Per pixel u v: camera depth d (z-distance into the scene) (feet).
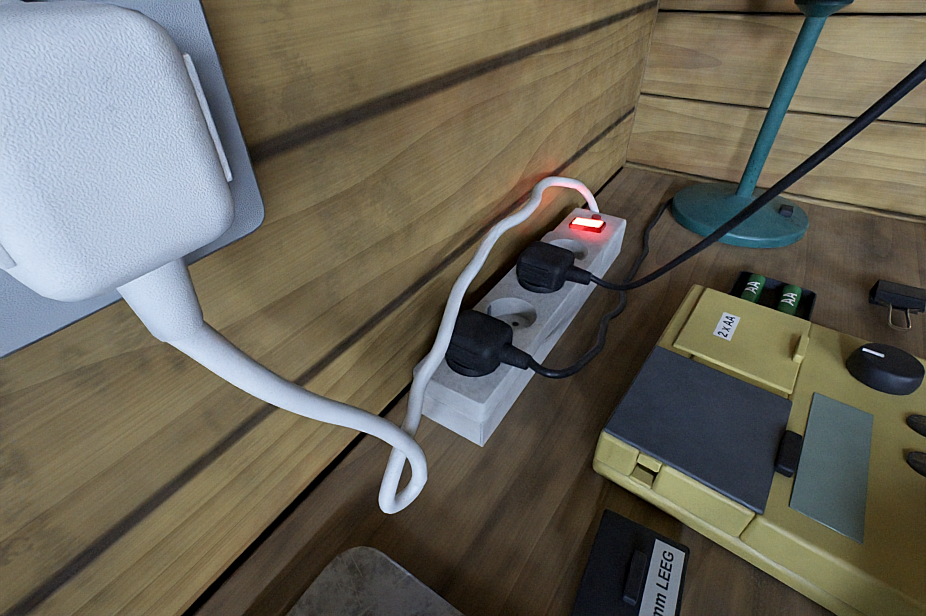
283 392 0.424
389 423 0.626
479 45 0.900
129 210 0.232
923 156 1.617
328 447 0.932
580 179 1.708
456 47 0.843
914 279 1.418
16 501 0.489
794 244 1.593
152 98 0.224
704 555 0.805
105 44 0.205
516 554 0.813
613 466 0.873
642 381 0.926
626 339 1.240
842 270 1.465
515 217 1.064
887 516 0.718
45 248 0.211
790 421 0.857
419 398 0.773
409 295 0.995
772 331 1.034
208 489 0.702
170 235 0.253
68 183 0.208
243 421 0.716
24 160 0.194
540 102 1.211
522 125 1.169
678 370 0.947
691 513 0.814
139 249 0.242
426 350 1.146
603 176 1.954
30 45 0.187
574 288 1.203
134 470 0.588
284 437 0.809
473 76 0.919
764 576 0.778
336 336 0.836
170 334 0.300
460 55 0.861
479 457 0.969
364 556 0.761
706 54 1.801
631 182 2.025
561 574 0.786
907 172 1.660
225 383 0.662
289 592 0.774
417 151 0.852
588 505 0.880
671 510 0.834
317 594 0.718
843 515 0.717
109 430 0.544
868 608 0.677
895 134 1.625
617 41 1.543
